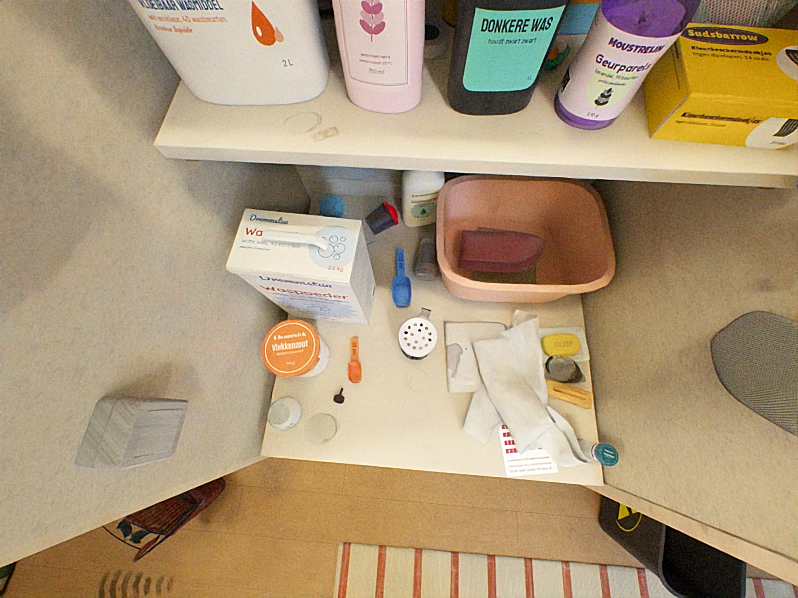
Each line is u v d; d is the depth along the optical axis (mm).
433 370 650
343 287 459
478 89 291
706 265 417
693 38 283
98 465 277
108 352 305
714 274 405
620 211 601
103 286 295
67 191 259
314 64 303
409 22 247
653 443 485
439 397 632
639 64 250
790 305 322
